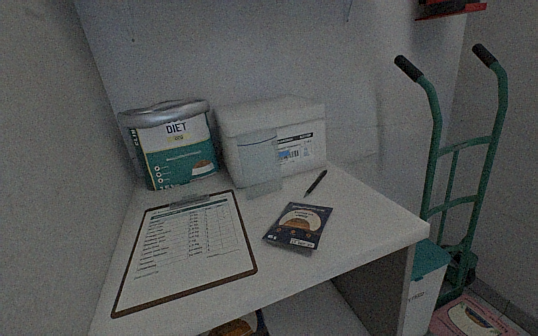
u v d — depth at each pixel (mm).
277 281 347
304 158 629
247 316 666
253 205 530
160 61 670
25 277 239
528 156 900
